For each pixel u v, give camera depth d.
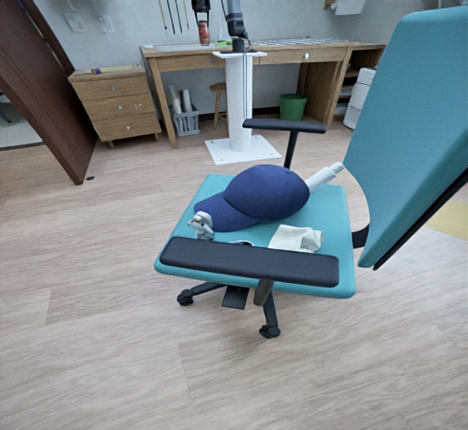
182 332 0.790
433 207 0.260
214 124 1.985
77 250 1.070
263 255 0.312
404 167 0.358
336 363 0.699
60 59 1.542
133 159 1.693
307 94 2.165
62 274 0.971
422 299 0.846
